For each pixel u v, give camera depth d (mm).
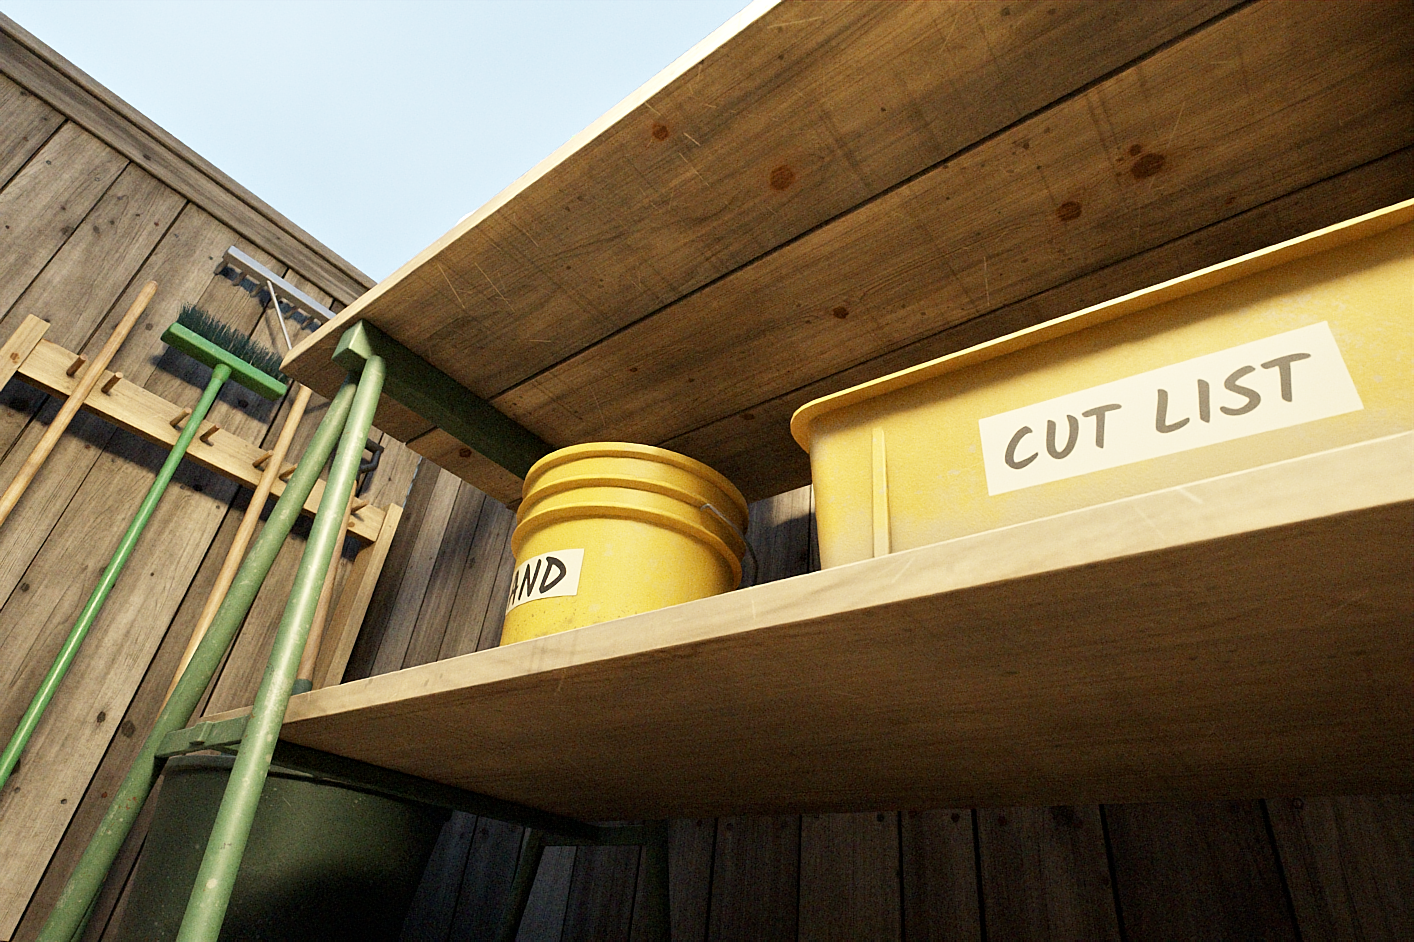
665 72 692
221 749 736
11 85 1755
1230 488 301
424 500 2193
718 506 775
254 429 1981
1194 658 392
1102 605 351
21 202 1710
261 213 2134
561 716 599
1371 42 593
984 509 432
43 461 1468
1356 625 344
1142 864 757
